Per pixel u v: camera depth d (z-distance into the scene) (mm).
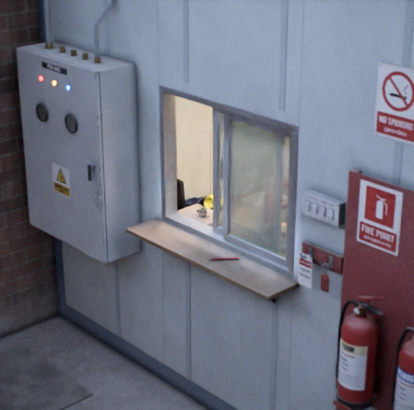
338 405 3784
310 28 3660
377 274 3686
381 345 3770
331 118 3701
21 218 5363
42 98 4805
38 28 5082
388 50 3410
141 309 5073
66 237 4990
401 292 3618
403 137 3458
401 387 3516
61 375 5121
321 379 4143
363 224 3672
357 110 3592
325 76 3667
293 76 3794
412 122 3410
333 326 3999
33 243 5472
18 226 5365
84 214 4795
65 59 4629
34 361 5253
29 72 4833
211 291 4570
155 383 5059
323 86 3688
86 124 4567
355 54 3528
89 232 4805
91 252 4841
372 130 3563
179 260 4699
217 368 4698
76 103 4584
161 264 4824
